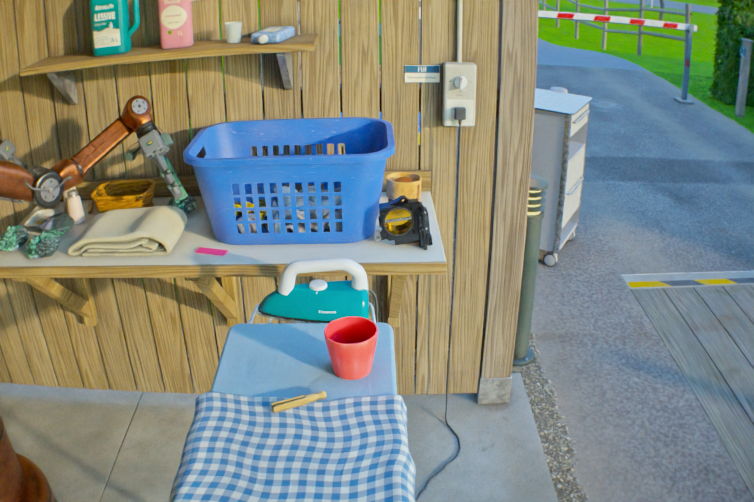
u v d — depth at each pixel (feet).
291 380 4.532
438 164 7.379
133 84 6.912
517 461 7.768
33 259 6.064
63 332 8.277
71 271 5.926
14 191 5.184
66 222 6.453
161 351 8.395
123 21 6.212
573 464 7.678
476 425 8.402
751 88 24.651
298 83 6.970
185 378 8.579
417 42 6.798
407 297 8.085
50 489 6.546
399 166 7.385
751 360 9.331
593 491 7.240
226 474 3.700
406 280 7.987
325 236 6.241
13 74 6.781
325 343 4.934
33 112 6.993
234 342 4.940
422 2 6.613
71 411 8.497
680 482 7.211
